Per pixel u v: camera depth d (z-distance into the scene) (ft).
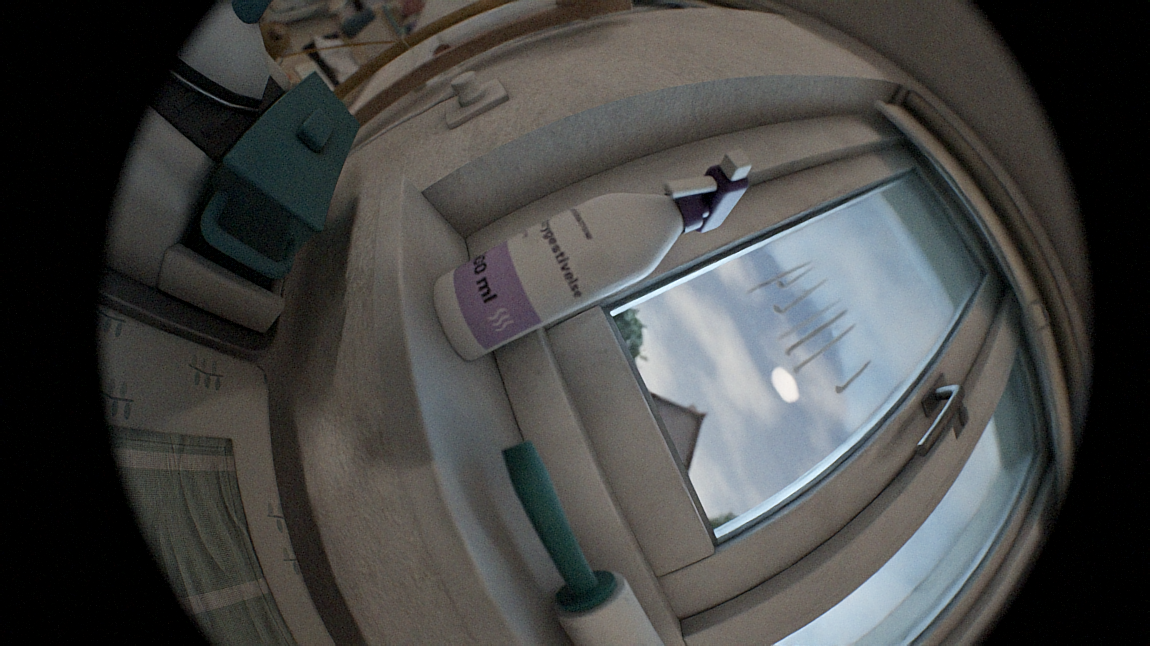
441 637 0.326
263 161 0.260
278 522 0.286
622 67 0.804
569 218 0.597
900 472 0.545
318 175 0.453
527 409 0.751
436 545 0.322
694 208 0.598
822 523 0.578
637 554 0.591
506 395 0.776
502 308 0.580
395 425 0.395
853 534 0.480
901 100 0.752
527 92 0.829
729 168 0.509
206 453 0.175
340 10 1.080
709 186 0.546
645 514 0.705
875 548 0.418
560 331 0.919
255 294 0.385
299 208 0.383
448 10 2.188
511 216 0.977
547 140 0.774
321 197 0.463
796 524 0.601
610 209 0.583
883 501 0.496
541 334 0.822
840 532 0.533
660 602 0.524
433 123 0.900
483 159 0.739
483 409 0.609
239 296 0.342
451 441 0.438
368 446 0.496
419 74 0.935
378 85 1.745
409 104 1.107
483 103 0.805
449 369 0.546
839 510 0.576
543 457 0.704
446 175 0.725
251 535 0.195
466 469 0.436
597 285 0.598
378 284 0.501
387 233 0.550
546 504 0.446
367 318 0.607
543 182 0.928
